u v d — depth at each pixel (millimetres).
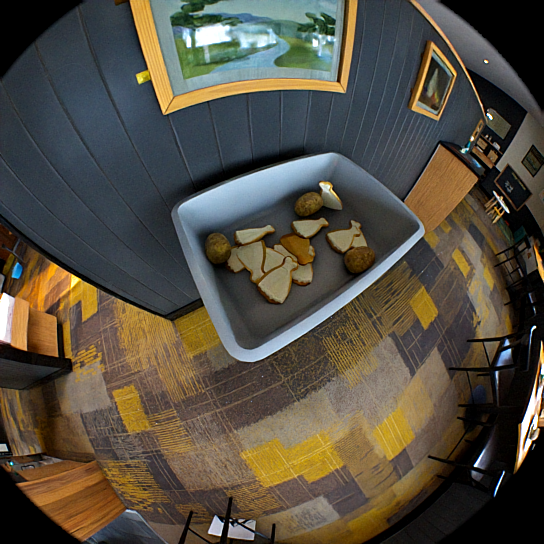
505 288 944
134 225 442
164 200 440
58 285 1304
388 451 605
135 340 1056
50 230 255
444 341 895
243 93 265
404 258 1247
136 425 766
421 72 215
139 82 158
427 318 1003
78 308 1171
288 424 807
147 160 317
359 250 379
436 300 1055
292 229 472
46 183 175
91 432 652
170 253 627
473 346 799
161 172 365
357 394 850
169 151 330
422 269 1190
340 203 455
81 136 171
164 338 1067
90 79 90
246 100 301
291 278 398
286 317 378
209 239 408
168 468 626
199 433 783
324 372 938
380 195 387
